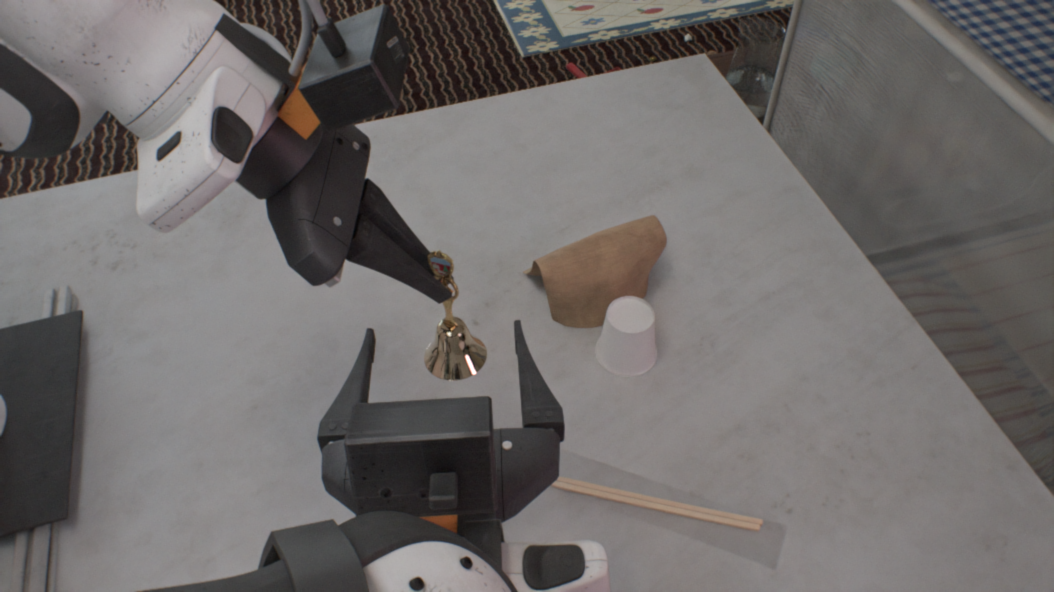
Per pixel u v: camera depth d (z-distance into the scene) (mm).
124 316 1035
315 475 881
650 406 927
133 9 394
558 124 1267
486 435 347
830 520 831
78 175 2464
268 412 935
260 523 846
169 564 819
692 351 975
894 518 830
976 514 830
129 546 833
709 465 876
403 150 1236
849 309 1011
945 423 901
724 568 802
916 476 860
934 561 800
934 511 834
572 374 958
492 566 263
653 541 822
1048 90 1021
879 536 818
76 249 1117
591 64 2768
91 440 917
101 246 1119
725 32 2876
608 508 847
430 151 1232
